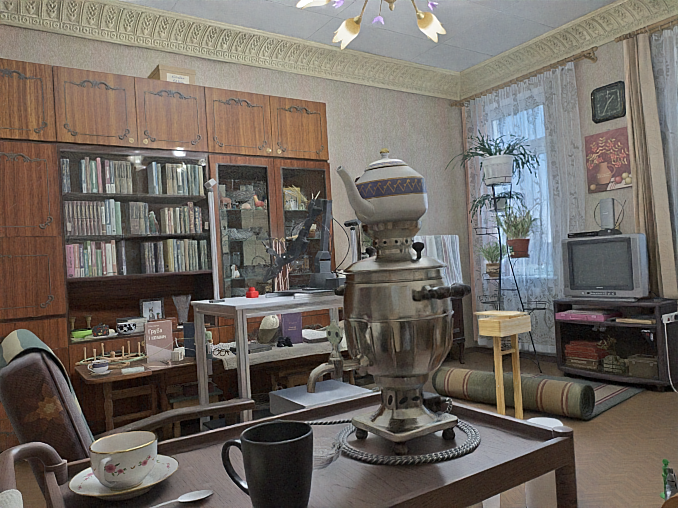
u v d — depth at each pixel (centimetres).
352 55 448.9
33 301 296.6
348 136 472.7
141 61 376.5
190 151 352.0
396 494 68.4
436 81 519.8
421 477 73.2
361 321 83.0
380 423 86.3
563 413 311.1
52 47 345.8
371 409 108.5
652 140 376.9
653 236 382.9
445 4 373.0
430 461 78.1
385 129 496.2
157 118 338.5
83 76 315.6
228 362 293.4
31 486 257.8
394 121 502.6
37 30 341.5
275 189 382.1
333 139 463.8
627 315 416.5
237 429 95.2
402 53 456.7
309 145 399.8
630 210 410.7
